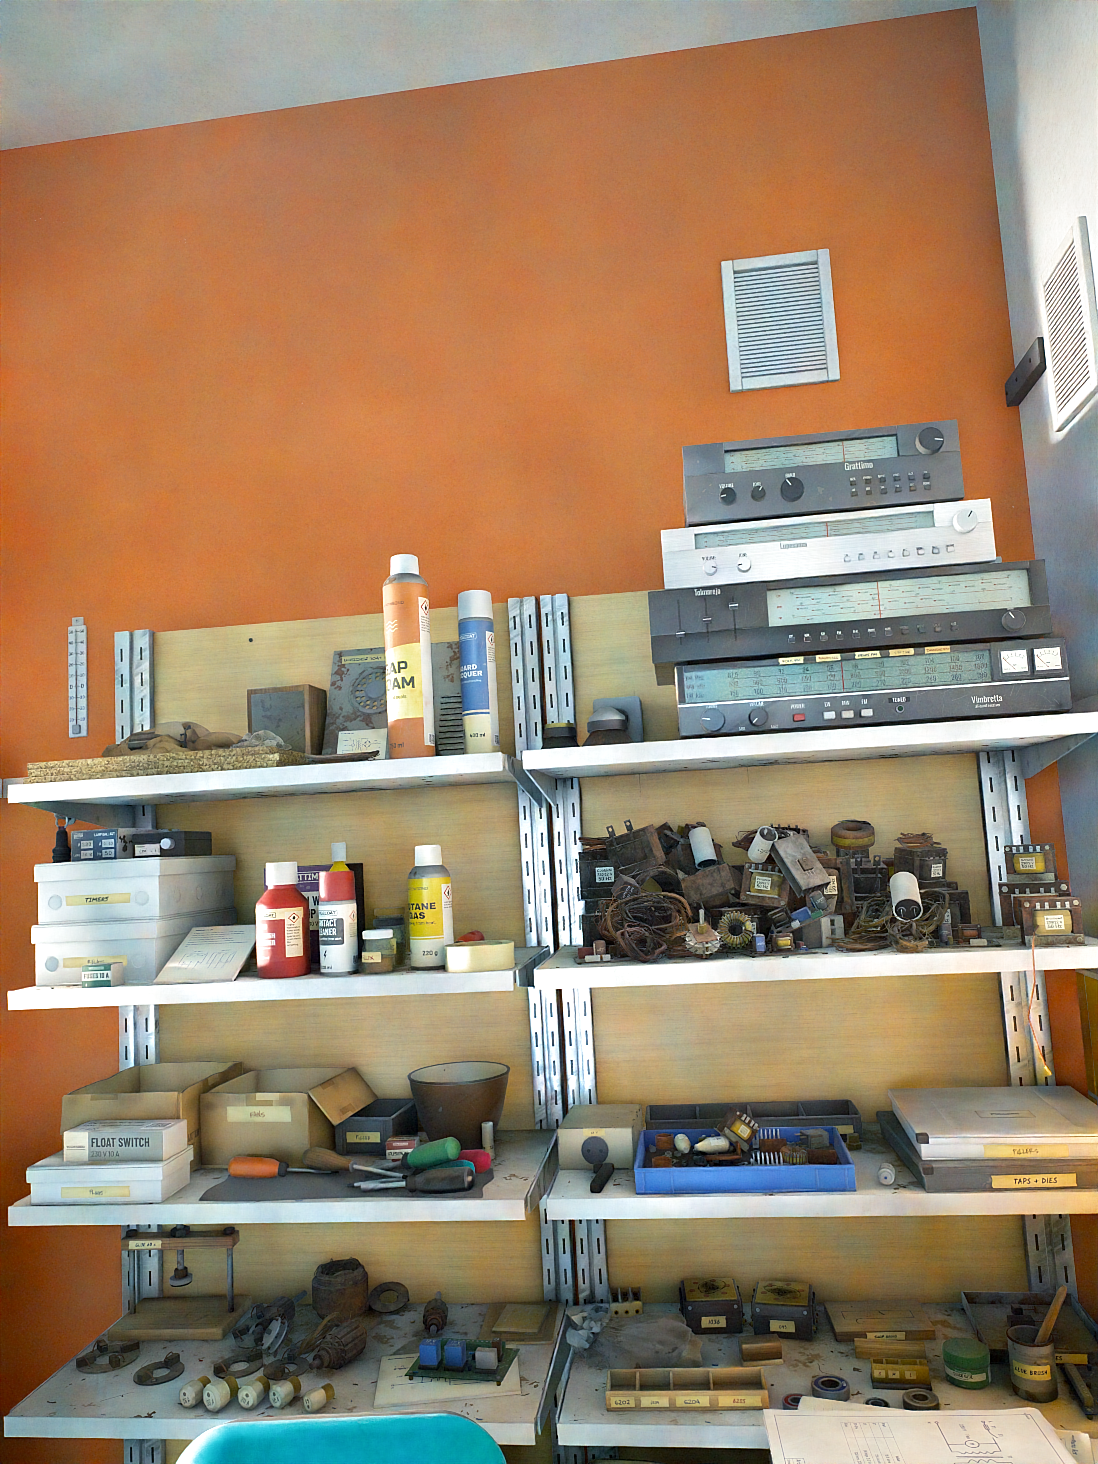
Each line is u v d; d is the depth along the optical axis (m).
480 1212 1.495
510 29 2.001
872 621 1.546
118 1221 1.562
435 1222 1.886
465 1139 1.729
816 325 1.983
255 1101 1.725
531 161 2.094
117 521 2.134
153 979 1.647
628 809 1.914
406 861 1.958
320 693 1.966
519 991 1.907
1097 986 1.716
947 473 1.564
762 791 1.886
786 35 2.051
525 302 2.066
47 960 1.672
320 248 2.135
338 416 2.094
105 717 2.096
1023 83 1.788
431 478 2.056
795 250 2.006
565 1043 1.872
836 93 2.026
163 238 2.184
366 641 2.010
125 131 2.219
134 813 2.033
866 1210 1.429
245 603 2.081
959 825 1.836
